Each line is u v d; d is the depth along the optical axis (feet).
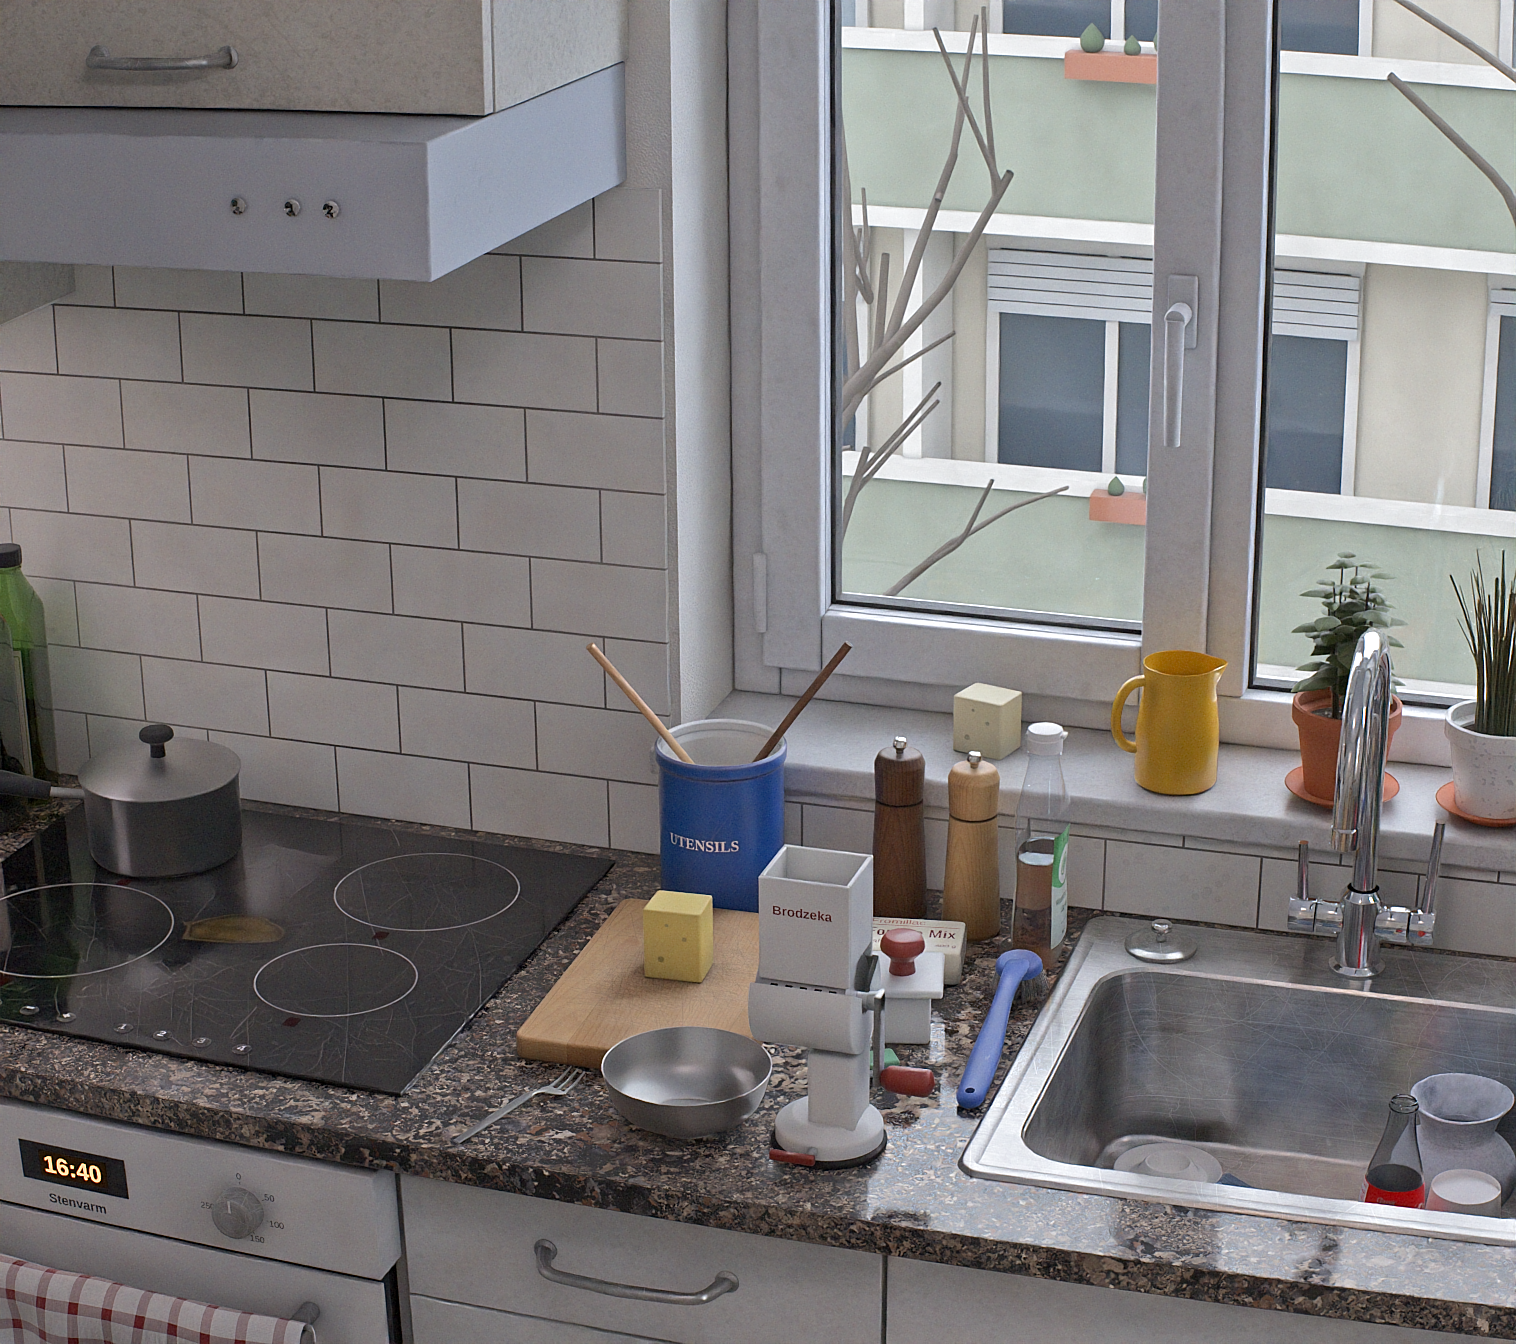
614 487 9.242
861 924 7.589
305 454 9.551
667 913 8.529
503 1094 8.094
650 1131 7.898
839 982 7.542
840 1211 7.494
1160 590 9.266
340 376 9.416
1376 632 8.114
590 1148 7.810
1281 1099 8.773
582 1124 7.935
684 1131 7.742
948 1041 8.382
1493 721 8.794
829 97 9.182
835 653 9.690
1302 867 8.694
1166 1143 8.821
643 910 8.546
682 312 9.085
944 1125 7.918
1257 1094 8.793
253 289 9.412
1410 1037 8.593
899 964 8.347
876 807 9.047
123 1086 8.110
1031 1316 7.549
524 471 9.322
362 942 8.965
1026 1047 8.312
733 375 9.557
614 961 8.724
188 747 9.611
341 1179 7.931
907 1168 7.700
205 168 7.716
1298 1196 7.500
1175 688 8.938
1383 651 8.203
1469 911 8.812
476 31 7.736
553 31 8.187
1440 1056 8.579
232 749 10.022
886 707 9.781
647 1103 7.708
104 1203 8.245
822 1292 7.726
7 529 10.026
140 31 8.045
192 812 9.358
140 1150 8.131
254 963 8.821
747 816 9.025
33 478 9.922
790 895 7.502
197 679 9.974
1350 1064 8.675
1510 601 8.643
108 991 8.630
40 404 9.815
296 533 9.659
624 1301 7.939
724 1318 7.854
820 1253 7.685
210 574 9.818
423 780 9.818
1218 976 8.740
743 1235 7.742
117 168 7.800
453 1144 7.826
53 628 10.099
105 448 9.788
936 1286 7.608
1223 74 8.680
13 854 9.576
